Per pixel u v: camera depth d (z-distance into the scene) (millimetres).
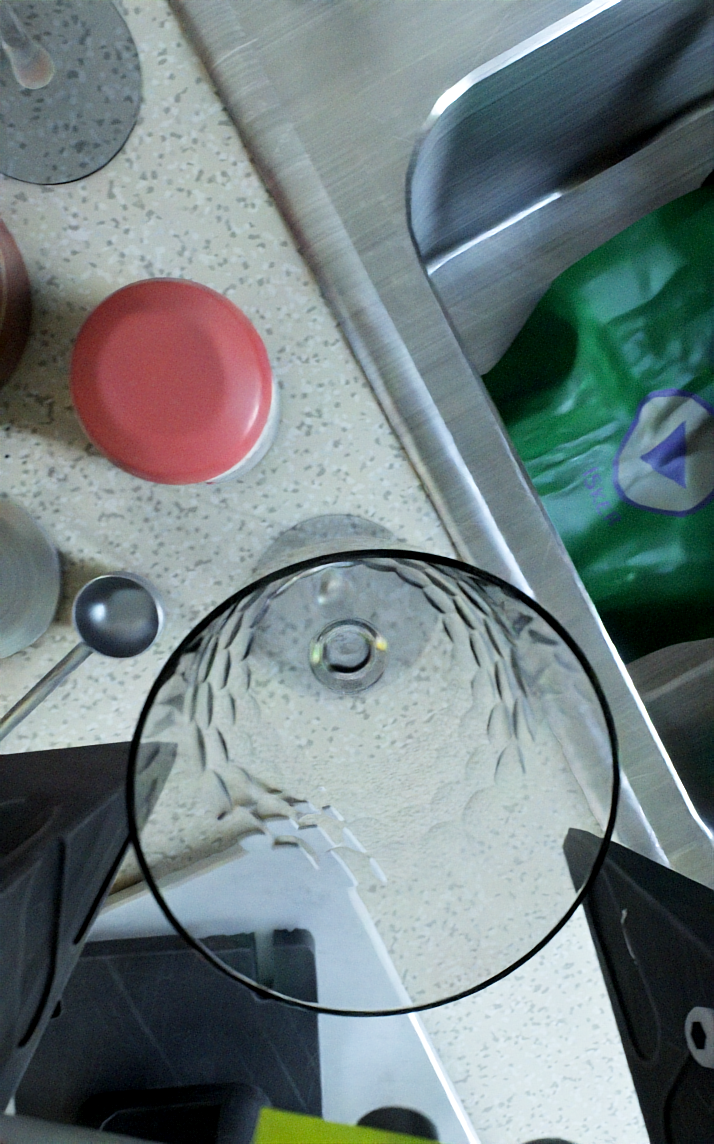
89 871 85
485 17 227
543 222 393
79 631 236
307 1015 260
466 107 246
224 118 229
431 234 353
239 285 238
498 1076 295
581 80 275
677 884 103
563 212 392
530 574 258
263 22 223
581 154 361
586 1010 293
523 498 253
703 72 341
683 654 440
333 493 251
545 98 274
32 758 96
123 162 229
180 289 182
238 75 224
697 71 335
